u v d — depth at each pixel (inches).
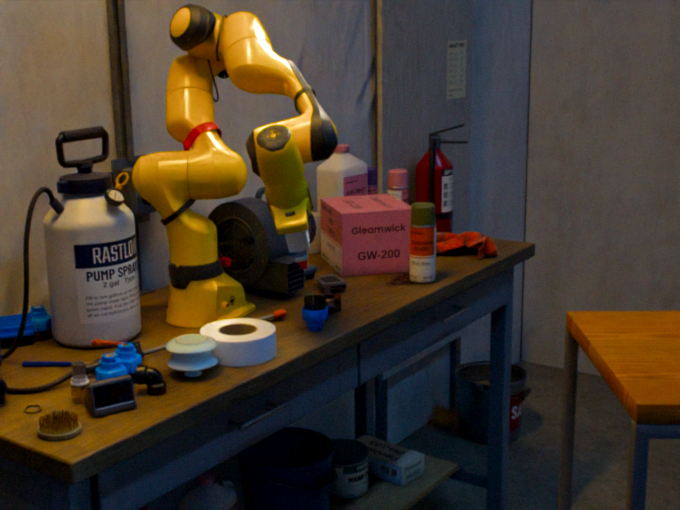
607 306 167.91
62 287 81.15
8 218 86.38
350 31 124.29
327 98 122.13
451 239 108.54
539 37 165.71
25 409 69.40
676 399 60.27
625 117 159.37
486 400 143.51
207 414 70.54
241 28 83.21
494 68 157.30
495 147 161.16
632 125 158.92
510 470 137.35
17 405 70.46
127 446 64.46
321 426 130.46
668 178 157.09
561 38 163.35
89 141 92.72
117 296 81.52
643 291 163.46
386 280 99.88
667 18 152.20
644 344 70.29
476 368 152.46
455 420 154.98
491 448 119.29
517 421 145.71
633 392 61.62
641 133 158.27
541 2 164.26
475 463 139.91
